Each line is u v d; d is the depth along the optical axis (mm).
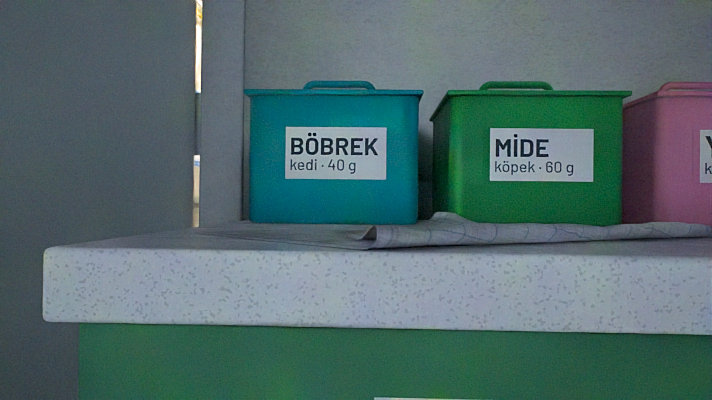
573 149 590
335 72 845
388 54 842
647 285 263
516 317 265
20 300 450
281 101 602
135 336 302
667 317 262
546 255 267
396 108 598
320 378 298
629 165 654
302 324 269
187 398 300
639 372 292
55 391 498
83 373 303
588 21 832
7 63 432
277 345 299
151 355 301
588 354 293
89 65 548
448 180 607
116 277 272
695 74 825
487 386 295
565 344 293
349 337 298
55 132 494
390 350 297
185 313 271
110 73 589
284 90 598
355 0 845
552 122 592
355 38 844
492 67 836
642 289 263
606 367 293
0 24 424
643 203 619
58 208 500
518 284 265
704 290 262
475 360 295
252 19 850
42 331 479
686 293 262
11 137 437
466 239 302
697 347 291
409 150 597
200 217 838
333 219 599
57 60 496
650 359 292
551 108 592
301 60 847
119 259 272
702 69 825
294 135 601
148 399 301
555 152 591
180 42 781
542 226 332
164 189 732
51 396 492
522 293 265
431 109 839
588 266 264
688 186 586
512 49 835
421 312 266
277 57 848
